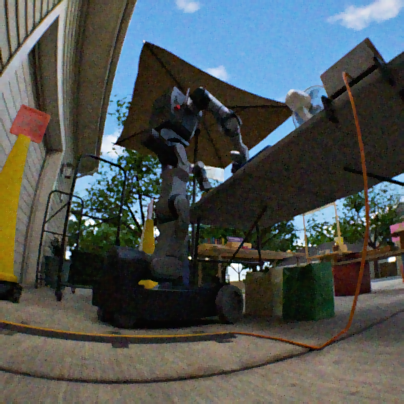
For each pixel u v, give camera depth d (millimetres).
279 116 2768
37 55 1644
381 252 2215
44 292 1999
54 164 3269
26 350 374
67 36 1863
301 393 288
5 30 776
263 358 508
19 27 891
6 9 669
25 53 1097
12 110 1631
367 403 204
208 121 3260
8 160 1152
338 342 562
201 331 898
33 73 1814
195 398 297
